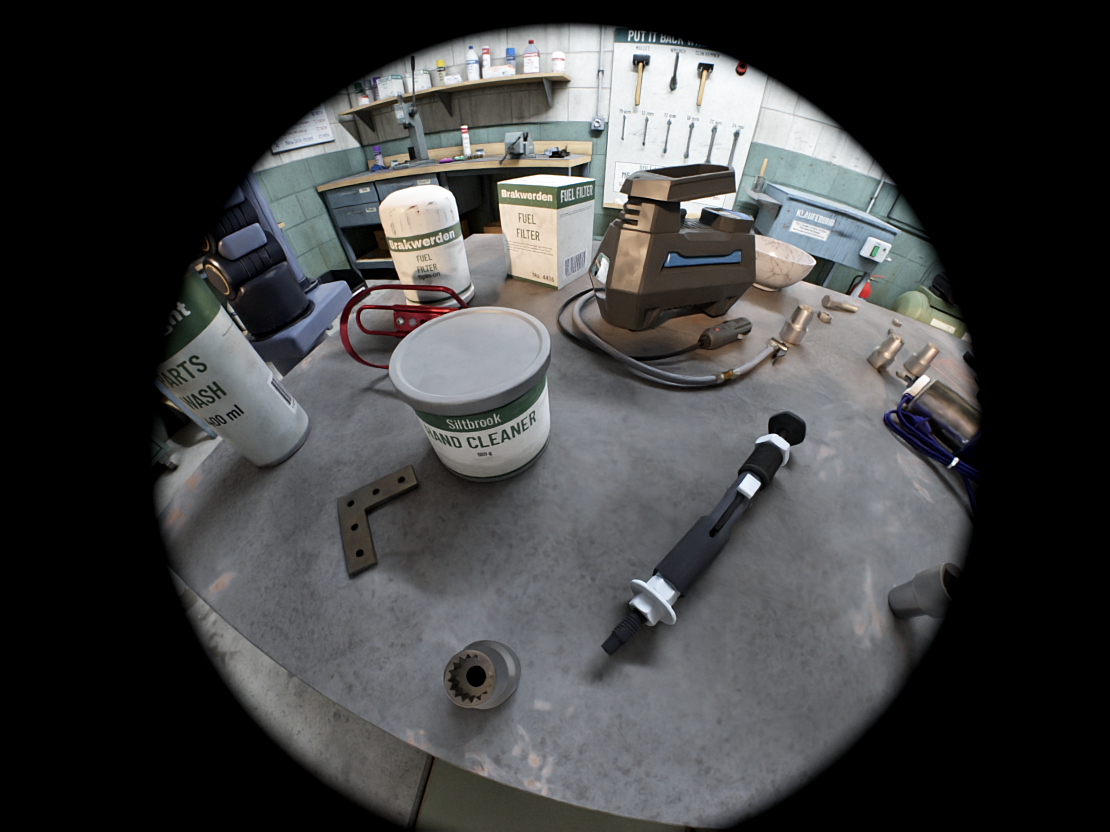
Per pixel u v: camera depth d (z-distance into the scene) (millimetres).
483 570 167
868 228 1293
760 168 1611
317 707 648
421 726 116
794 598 154
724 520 160
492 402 143
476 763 108
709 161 1671
